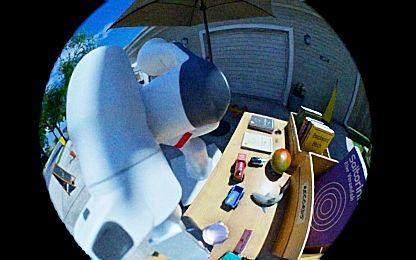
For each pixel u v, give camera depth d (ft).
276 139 2.001
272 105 8.120
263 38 5.658
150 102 0.352
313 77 4.727
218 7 2.724
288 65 5.730
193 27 7.011
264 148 1.806
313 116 1.375
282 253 0.380
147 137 0.255
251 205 1.167
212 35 7.563
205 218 1.133
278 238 0.655
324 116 5.025
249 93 10.103
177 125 0.409
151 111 0.360
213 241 0.863
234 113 7.659
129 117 0.208
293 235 0.458
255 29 5.286
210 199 1.342
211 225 1.045
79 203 2.436
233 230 0.950
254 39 6.140
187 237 0.229
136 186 0.171
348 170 0.337
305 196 0.662
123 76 0.195
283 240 0.541
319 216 0.478
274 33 4.750
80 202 2.530
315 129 1.020
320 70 3.880
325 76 3.806
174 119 0.385
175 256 0.190
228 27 5.830
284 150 1.391
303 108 1.499
